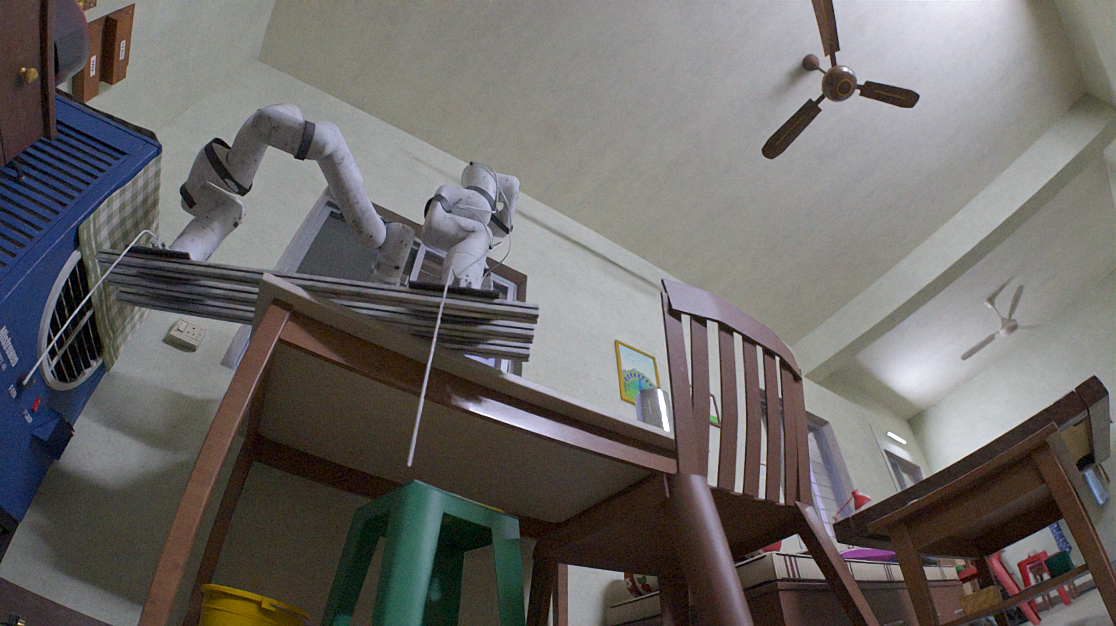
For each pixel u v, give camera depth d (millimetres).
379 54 2484
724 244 3487
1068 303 3965
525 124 2834
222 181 1010
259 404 1018
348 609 771
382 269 1188
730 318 933
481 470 1348
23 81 555
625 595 1700
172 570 492
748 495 792
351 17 2317
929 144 2808
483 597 1409
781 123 2791
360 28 2367
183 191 992
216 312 918
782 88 2626
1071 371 3787
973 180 2981
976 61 2340
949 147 2808
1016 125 2613
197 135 1847
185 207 1015
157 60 1437
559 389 2230
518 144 2930
